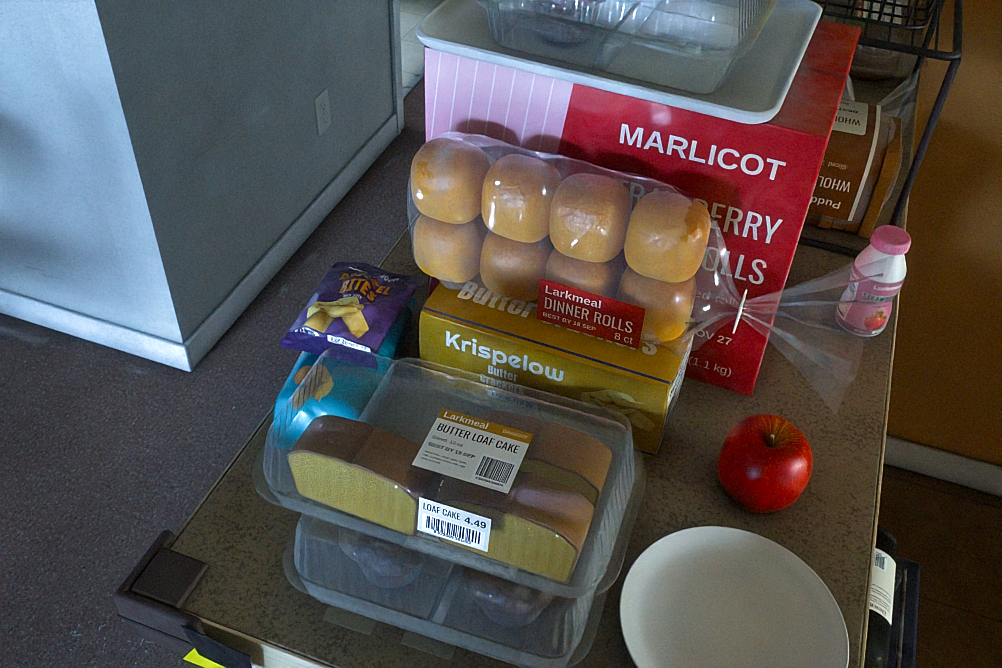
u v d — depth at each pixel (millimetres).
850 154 963
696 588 695
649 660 645
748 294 779
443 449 596
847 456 800
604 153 748
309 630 666
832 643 658
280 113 2478
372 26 2850
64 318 2417
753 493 727
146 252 2154
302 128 2609
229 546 714
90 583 1932
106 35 1800
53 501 2076
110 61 1828
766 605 687
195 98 2114
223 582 691
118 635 1852
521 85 739
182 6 1989
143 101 1950
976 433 2105
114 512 2061
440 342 797
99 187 2070
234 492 749
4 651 1819
